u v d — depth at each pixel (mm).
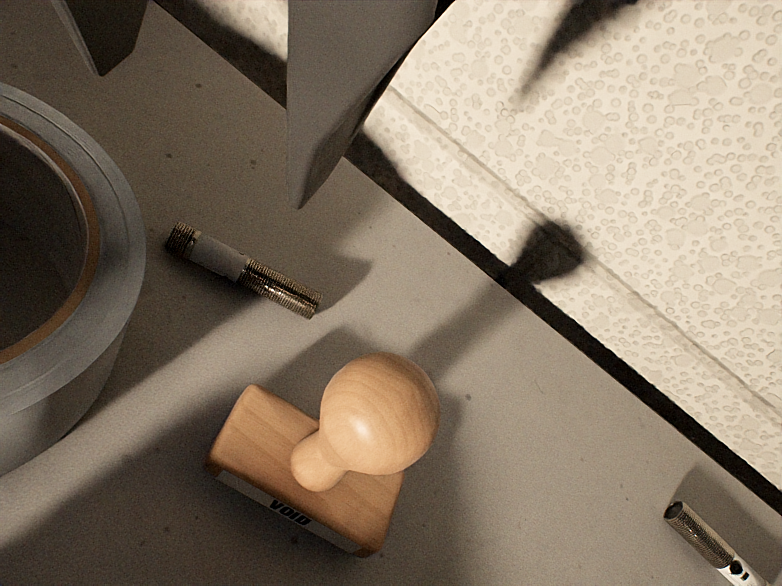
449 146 309
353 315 262
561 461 276
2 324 194
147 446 196
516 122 287
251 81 304
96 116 250
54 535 173
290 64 105
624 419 310
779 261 275
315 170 133
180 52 291
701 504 305
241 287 242
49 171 183
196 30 330
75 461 185
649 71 251
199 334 224
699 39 237
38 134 182
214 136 275
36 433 163
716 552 279
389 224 300
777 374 310
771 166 253
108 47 152
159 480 193
